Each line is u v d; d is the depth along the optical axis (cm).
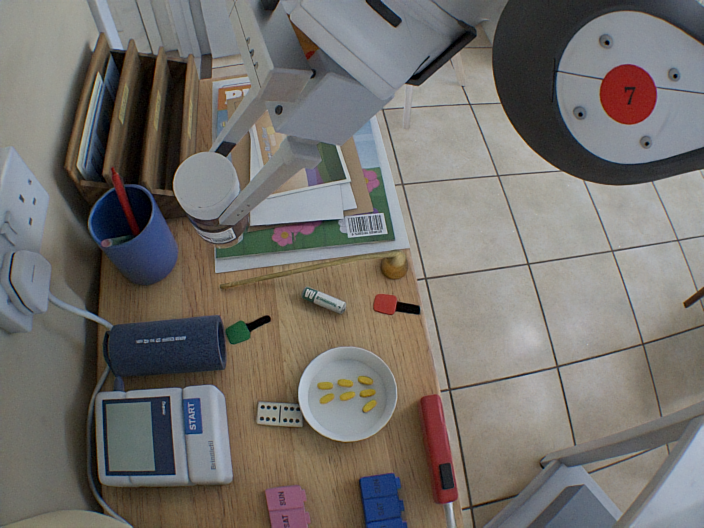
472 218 155.1
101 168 57.8
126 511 45.3
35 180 41.7
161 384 52.1
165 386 52.0
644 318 138.6
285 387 52.2
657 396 126.8
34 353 42.0
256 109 37.7
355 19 21.7
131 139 61.3
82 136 53.0
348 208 60.8
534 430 124.5
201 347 49.3
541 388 129.9
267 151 64.4
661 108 14.9
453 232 152.8
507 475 119.1
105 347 53.1
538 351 135.0
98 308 60.5
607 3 13.9
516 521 100.2
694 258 148.4
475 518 114.1
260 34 25.2
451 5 23.7
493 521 102.3
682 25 13.3
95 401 46.3
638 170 17.2
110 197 52.3
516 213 156.0
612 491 114.5
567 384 130.1
